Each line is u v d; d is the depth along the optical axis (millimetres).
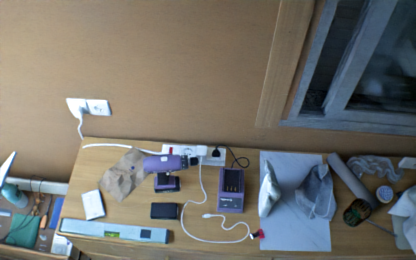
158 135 1370
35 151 1580
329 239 1126
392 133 1229
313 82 1267
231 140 1361
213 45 953
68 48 993
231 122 1258
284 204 1204
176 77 1076
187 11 860
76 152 1549
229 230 1150
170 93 1145
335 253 1100
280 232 1143
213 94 1133
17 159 1678
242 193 1180
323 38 889
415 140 1262
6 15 884
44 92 1183
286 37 889
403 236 1126
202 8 848
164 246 1113
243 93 1117
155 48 977
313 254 1099
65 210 1175
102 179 1250
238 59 991
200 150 1245
